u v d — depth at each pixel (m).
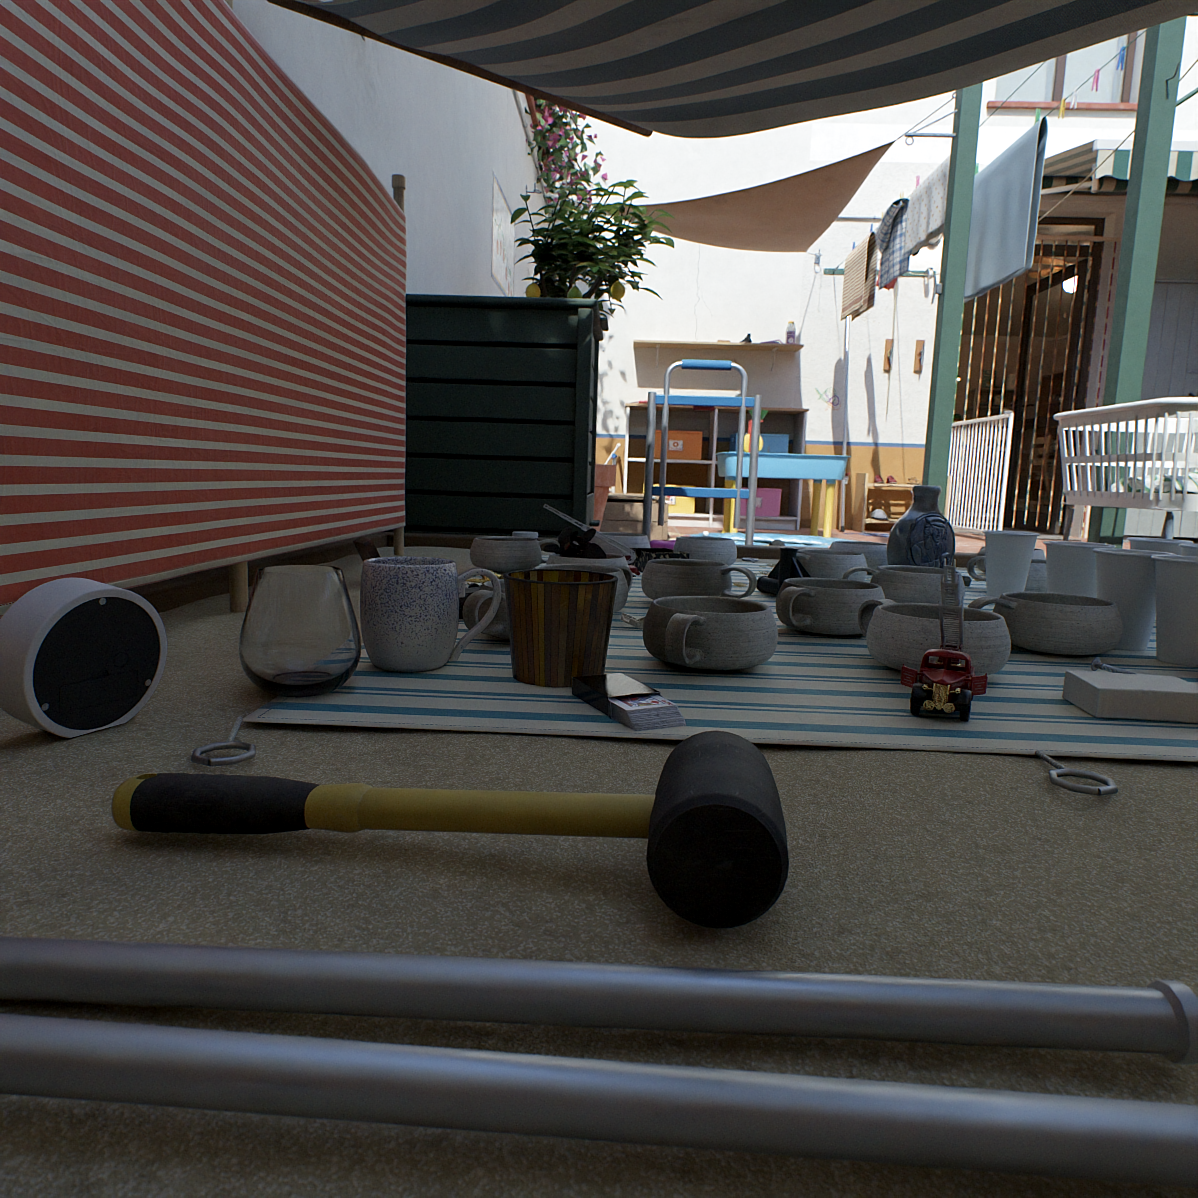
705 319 6.206
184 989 0.272
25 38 0.640
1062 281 6.040
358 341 1.434
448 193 2.868
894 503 6.346
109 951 0.278
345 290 1.371
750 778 0.356
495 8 1.218
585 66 1.416
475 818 0.384
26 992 0.274
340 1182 0.218
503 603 0.868
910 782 0.519
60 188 0.681
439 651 0.753
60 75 0.681
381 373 1.574
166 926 0.336
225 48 0.942
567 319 2.079
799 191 4.282
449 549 1.968
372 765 0.528
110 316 0.747
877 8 1.096
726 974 0.274
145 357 0.806
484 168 3.525
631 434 6.342
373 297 1.516
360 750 0.559
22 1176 0.215
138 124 0.787
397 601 0.728
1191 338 5.680
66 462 0.700
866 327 6.174
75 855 0.399
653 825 0.341
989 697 0.732
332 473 1.334
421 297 2.065
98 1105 0.238
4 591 0.634
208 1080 0.220
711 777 0.349
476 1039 0.276
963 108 3.385
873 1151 0.216
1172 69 2.612
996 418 5.410
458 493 2.163
